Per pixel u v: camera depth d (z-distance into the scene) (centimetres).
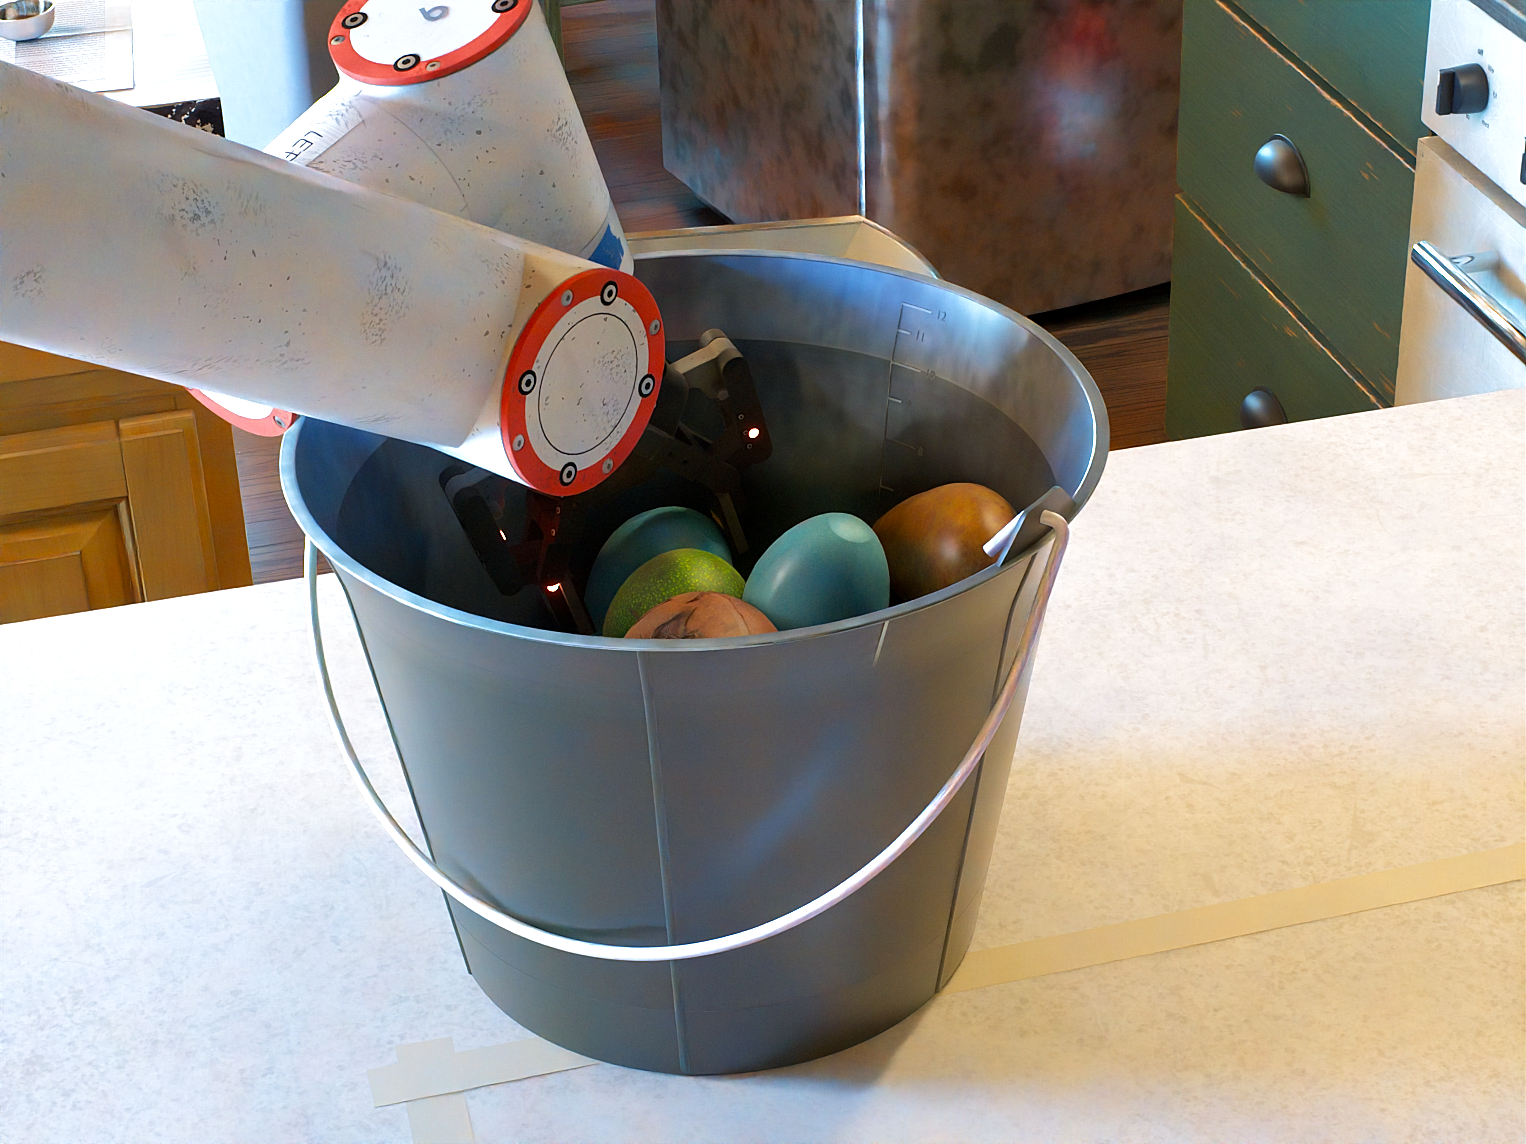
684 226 405.9
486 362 96.0
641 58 460.1
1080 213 366.6
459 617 103.8
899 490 129.2
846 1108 116.5
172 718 141.4
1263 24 281.8
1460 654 143.3
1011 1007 121.5
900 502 129.3
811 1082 117.9
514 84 108.1
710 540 128.4
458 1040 120.6
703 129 397.8
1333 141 270.6
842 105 359.4
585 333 98.5
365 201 92.2
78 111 81.5
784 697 105.1
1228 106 293.6
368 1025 121.6
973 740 112.8
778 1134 115.3
